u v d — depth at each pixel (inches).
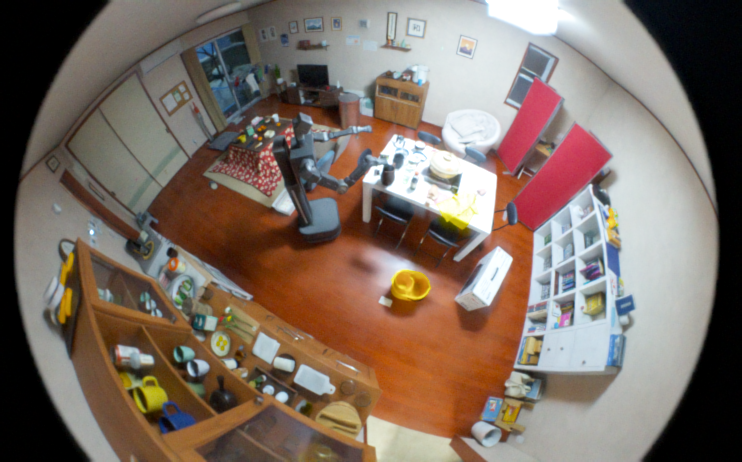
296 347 41.21
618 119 35.54
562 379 43.23
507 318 74.53
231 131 132.59
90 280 9.49
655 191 20.08
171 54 53.67
